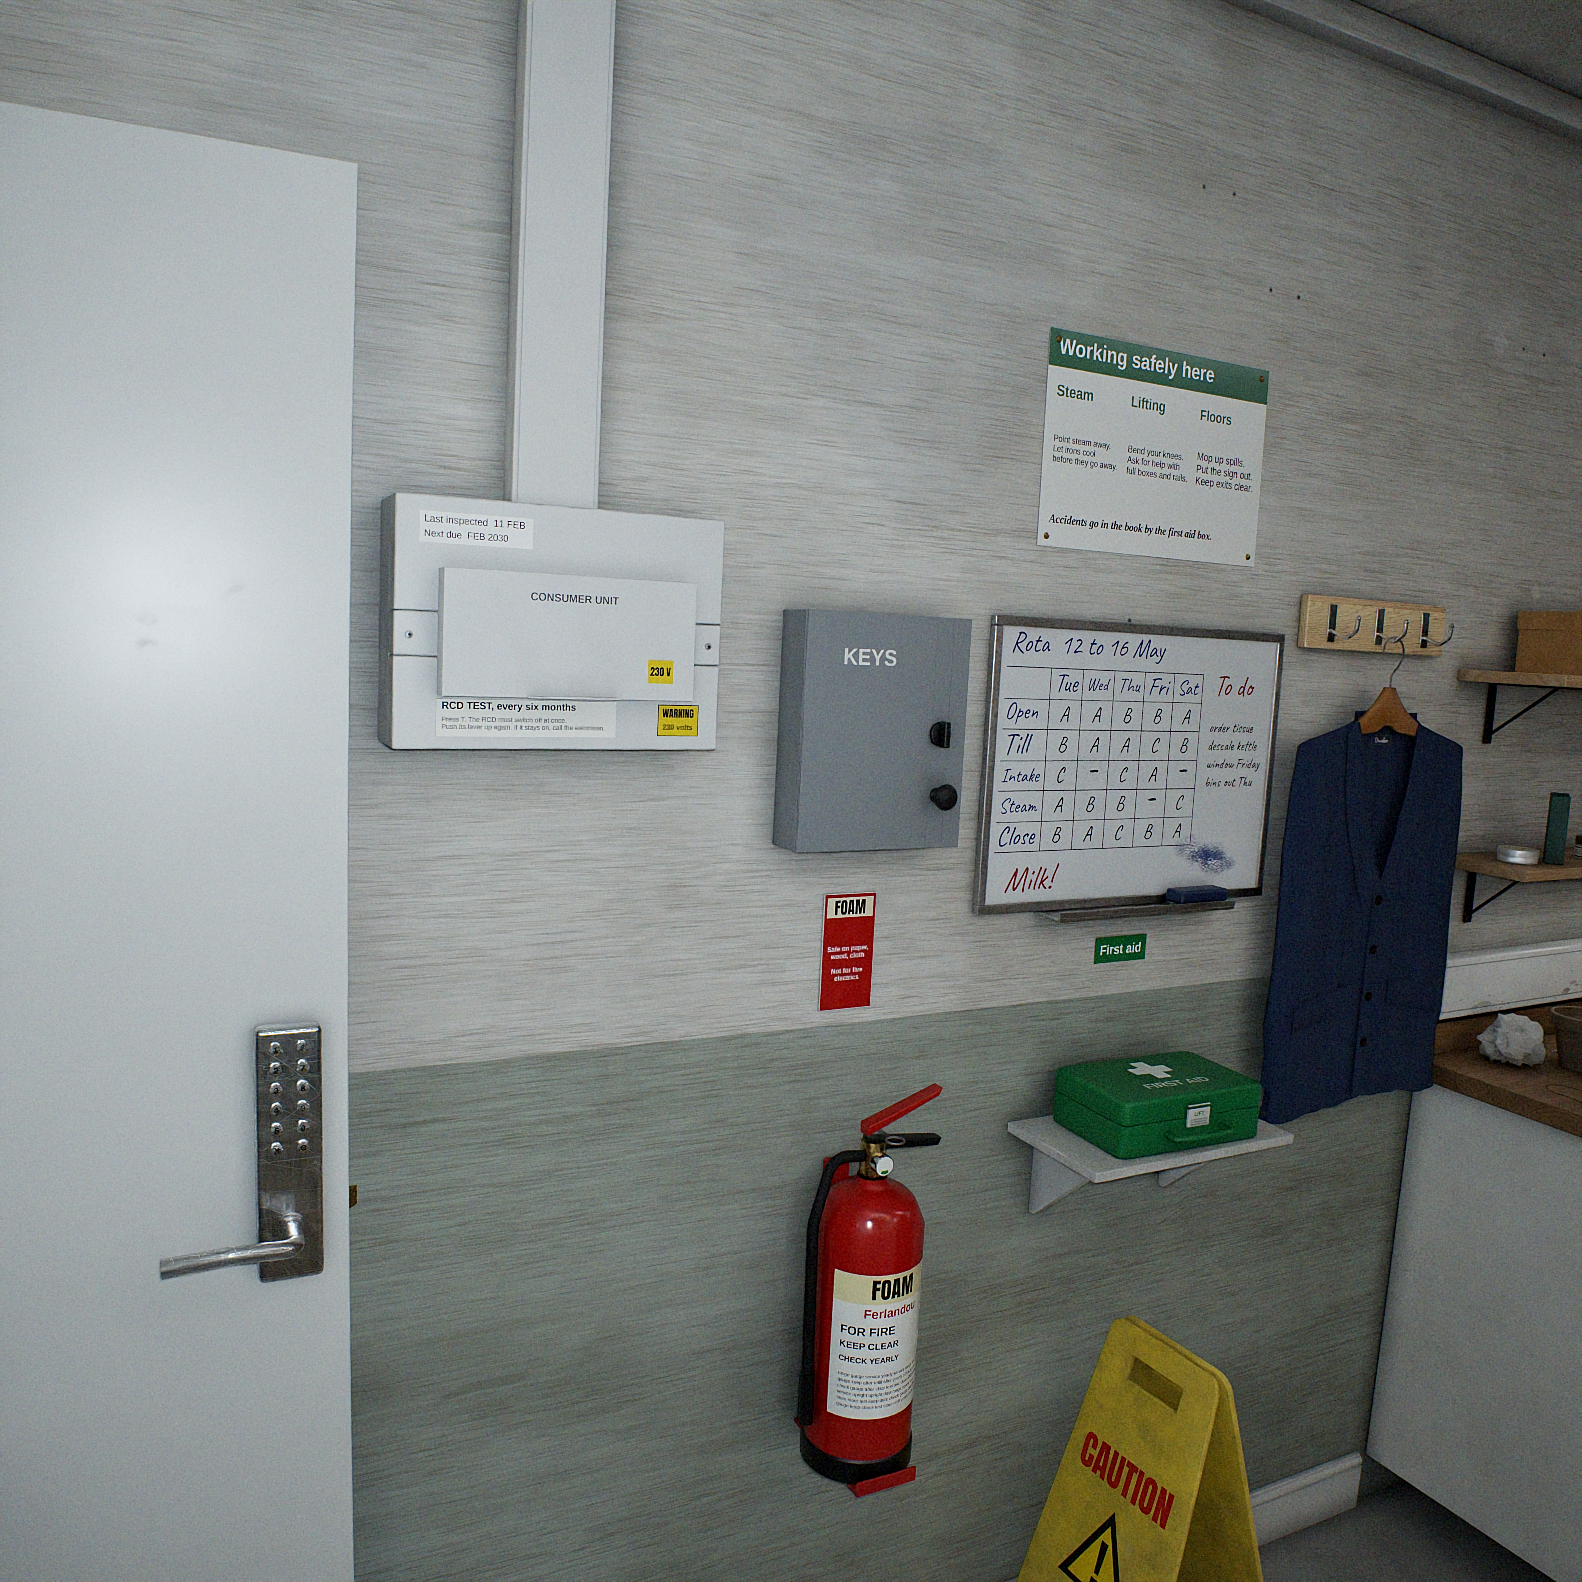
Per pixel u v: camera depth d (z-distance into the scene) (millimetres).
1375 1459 2370
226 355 1156
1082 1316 2007
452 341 1392
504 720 1376
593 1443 1644
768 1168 1710
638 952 1585
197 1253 1174
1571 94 2120
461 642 1316
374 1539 1526
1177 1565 1705
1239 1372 2196
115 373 1117
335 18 1295
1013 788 1800
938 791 1637
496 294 1406
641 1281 1646
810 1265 1629
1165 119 1783
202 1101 1229
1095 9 1708
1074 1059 1928
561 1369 1610
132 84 1222
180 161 1117
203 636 1178
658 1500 1700
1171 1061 1929
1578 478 2306
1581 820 2441
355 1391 1493
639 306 1480
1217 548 1924
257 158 1145
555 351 1403
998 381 1713
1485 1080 2159
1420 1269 2287
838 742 1593
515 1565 1616
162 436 1141
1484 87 2016
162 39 1228
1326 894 2043
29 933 1143
